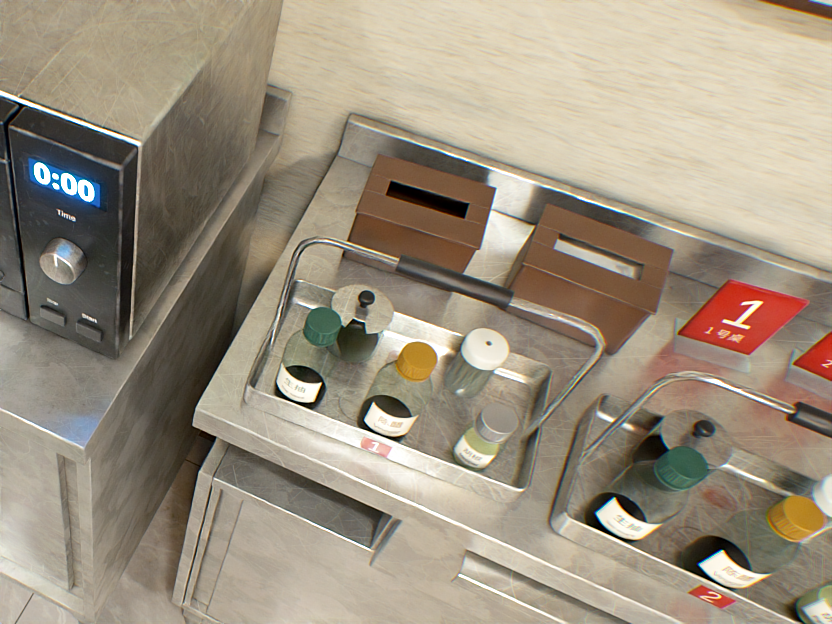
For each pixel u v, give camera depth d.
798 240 0.924
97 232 0.753
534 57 0.910
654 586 0.791
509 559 0.828
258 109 1.018
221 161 0.957
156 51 0.757
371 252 0.756
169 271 0.947
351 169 1.096
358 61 1.011
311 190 1.195
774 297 0.865
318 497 1.046
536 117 0.959
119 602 1.644
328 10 0.981
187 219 0.925
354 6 0.962
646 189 0.962
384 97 1.031
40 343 0.935
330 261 1.008
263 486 1.053
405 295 0.981
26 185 0.751
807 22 0.771
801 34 0.780
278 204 1.245
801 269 0.932
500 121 0.984
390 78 1.008
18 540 1.393
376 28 0.970
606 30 0.856
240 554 1.201
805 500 0.694
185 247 0.969
